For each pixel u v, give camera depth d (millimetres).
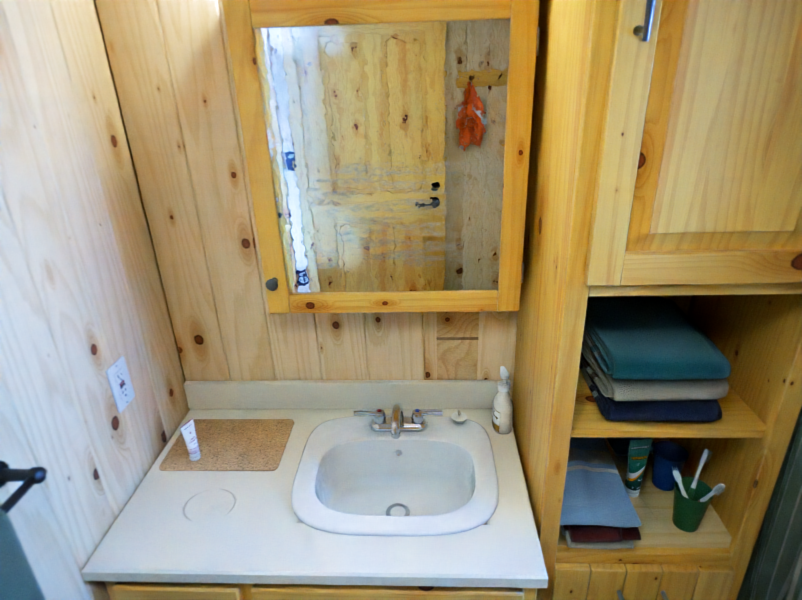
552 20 989
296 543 1127
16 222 931
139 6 1156
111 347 1204
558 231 962
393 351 1490
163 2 1151
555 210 983
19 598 818
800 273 866
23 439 942
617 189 821
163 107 1242
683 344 1064
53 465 1015
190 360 1530
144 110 1246
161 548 1127
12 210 922
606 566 1176
